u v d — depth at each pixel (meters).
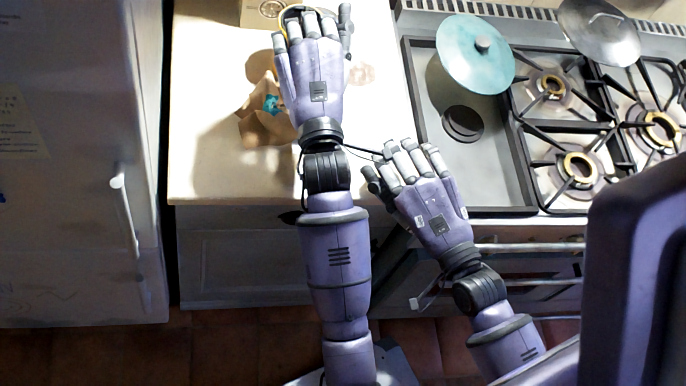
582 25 1.464
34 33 0.734
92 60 0.793
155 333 1.989
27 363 1.855
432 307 2.004
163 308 1.820
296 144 1.387
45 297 1.617
